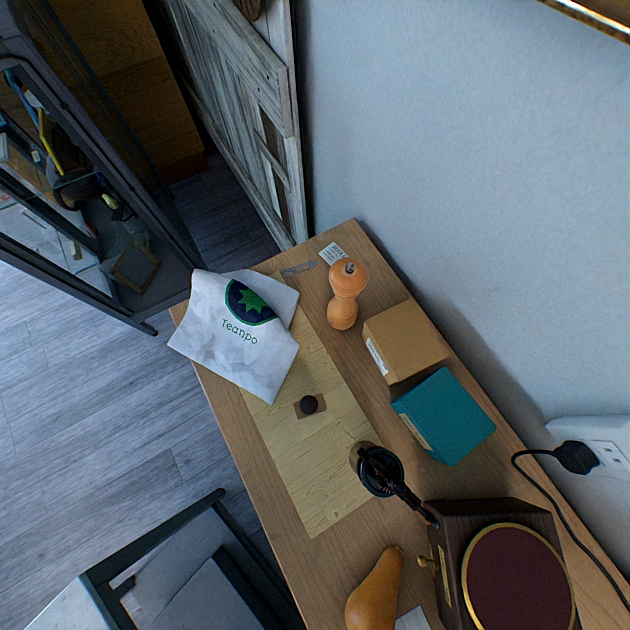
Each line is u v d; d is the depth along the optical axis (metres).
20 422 1.337
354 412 0.525
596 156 0.246
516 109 0.283
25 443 1.307
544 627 0.345
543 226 0.315
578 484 0.467
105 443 1.305
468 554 0.370
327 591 0.440
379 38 0.387
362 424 0.518
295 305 0.572
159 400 1.367
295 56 0.537
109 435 1.316
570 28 0.223
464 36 0.293
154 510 1.217
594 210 0.267
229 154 1.472
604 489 0.422
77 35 1.101
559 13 0.224
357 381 0.545
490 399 0.573
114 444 1.304
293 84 0.579
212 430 1.322
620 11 0.179
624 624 0.426
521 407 0.500
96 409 1.355
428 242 0.506
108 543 1.179
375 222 0.636
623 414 0.339
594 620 0.428
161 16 1.421
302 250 0.642
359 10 0.393
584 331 0.332
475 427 0.438
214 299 0.552
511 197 0.331
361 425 0.517
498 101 0.294
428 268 0.544
